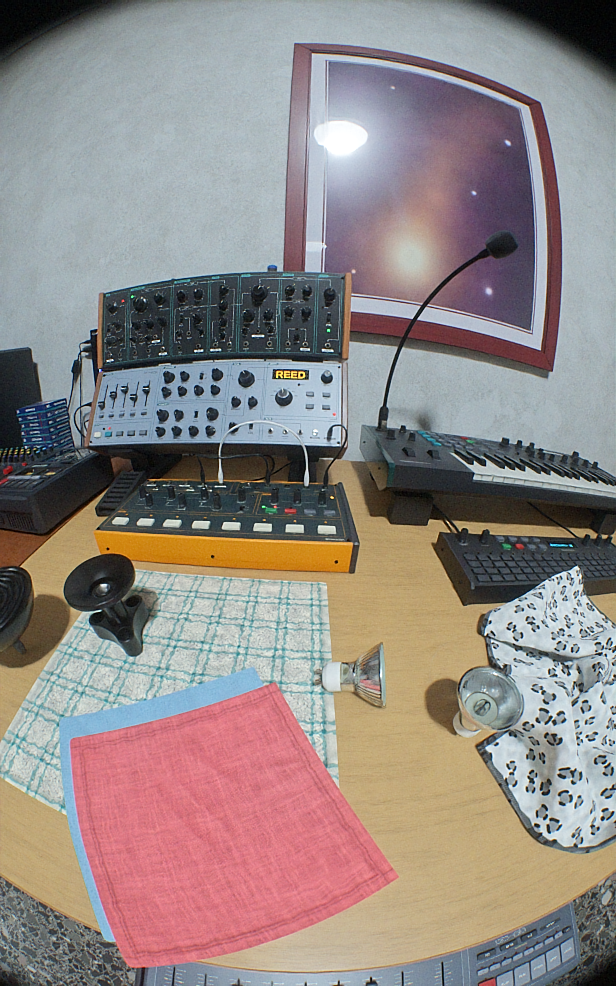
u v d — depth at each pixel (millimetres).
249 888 88
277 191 444
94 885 69
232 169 411
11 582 197
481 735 170
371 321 569
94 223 452
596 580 274
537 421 658
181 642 245
